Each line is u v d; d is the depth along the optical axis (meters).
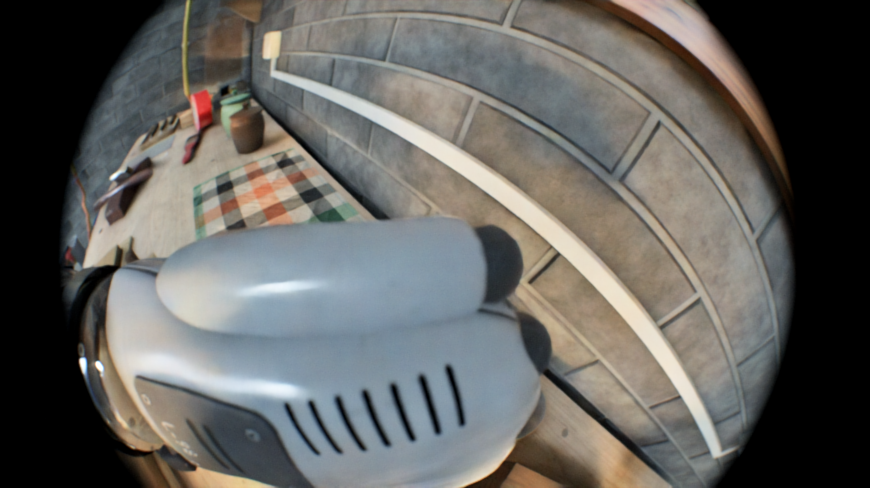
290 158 0.361
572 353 0.232
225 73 0.505
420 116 0.227
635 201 0.128
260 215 0.262
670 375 0.123
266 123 0.446
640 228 0.130
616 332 0.178
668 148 0.086
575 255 0.175
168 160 0.265
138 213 0.166
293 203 0.293
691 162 0.074
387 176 0.317
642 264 0.138
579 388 0.242
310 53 0.295
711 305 0.087
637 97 0.087
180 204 0.220
